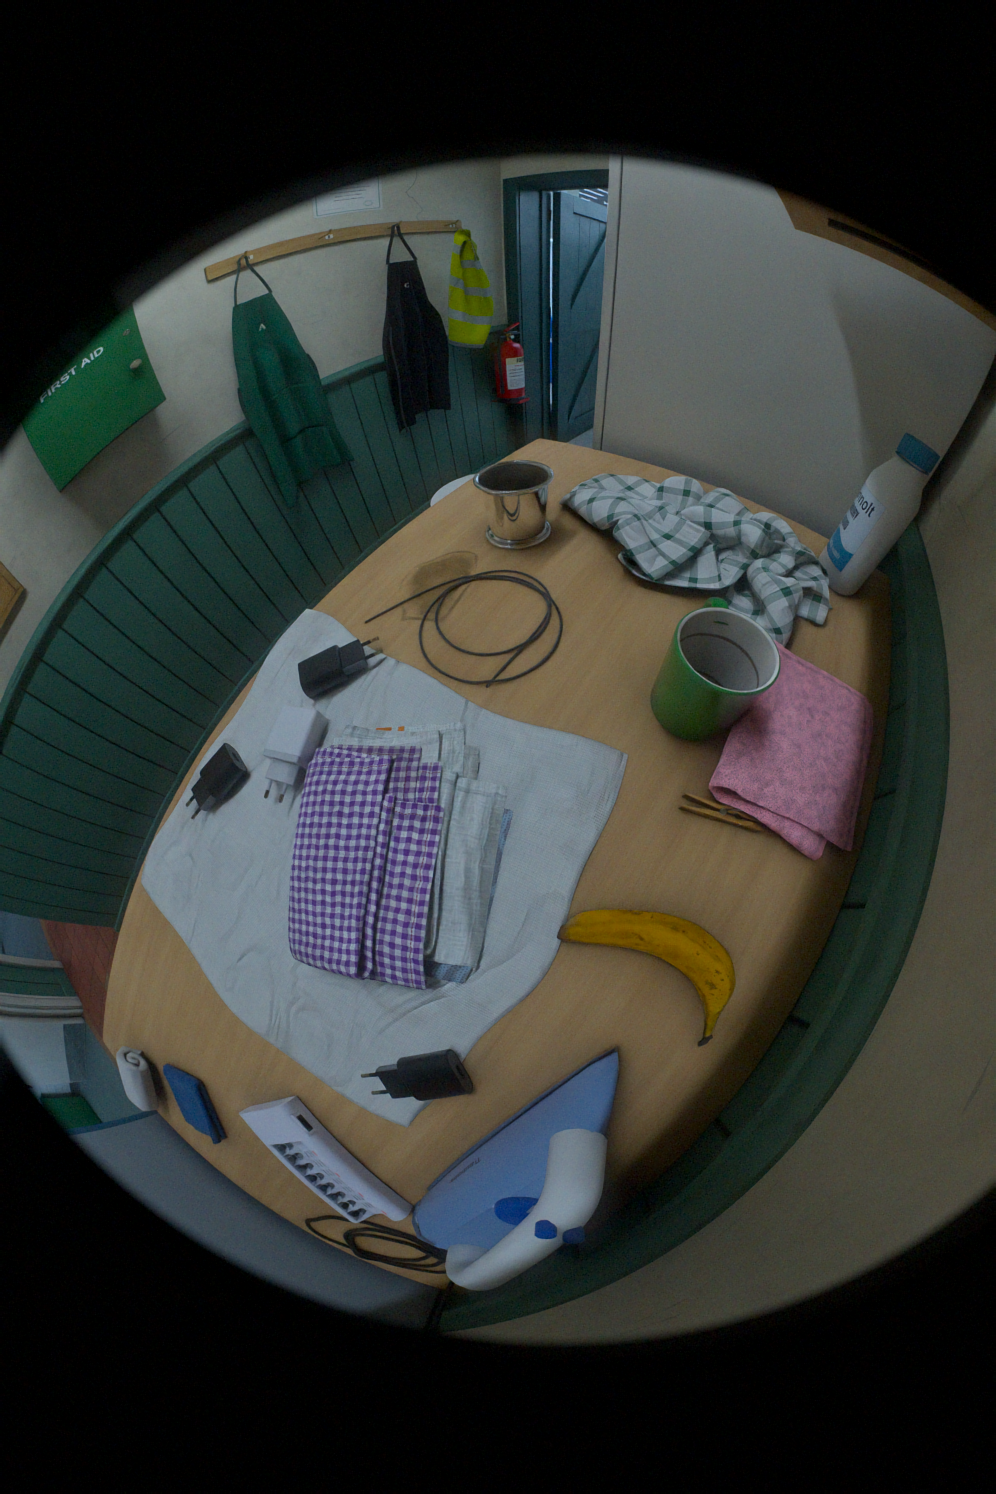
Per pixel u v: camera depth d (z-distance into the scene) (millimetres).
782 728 317
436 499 921
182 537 724
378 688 349
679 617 382
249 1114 159
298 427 784
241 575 1037
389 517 1527
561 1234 77
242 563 1012
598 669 357
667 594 394
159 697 931
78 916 641
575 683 351
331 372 728
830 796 297
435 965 258
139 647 774
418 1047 235
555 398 1666
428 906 264
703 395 377
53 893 519
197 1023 214
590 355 1573
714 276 166
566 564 408
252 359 433
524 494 341
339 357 693
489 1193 132
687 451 487
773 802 285
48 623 376
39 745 458
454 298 691
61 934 802
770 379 299
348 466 1138
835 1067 150
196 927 255
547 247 590
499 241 491
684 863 295
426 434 1338
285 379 591
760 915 278
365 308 555
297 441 817
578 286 952
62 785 579
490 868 289
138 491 471
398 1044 235
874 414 255
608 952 270
